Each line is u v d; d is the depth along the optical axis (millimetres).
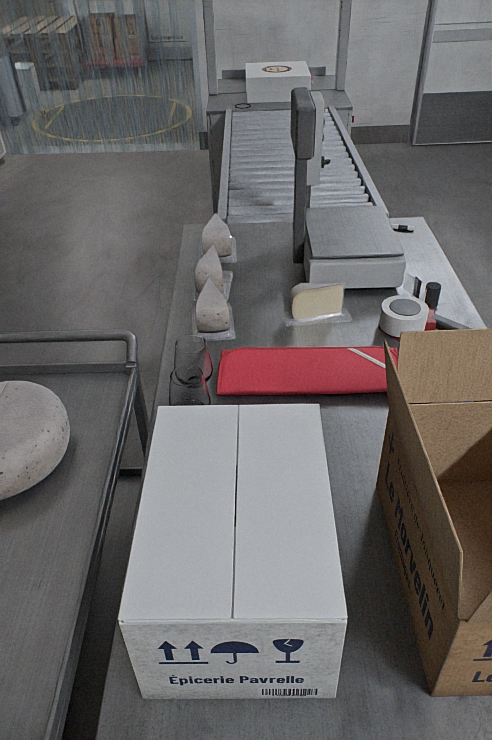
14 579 915
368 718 767
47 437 1032
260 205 2120
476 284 3273
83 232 3928
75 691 1119
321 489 797
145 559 720
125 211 4178
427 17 4547
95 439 1147
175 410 929
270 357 1317
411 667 815
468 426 969
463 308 1508
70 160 5026
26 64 6560
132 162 4954
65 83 7127
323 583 689
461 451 1007
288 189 2190
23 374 1313
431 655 771
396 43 4665
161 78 7219
